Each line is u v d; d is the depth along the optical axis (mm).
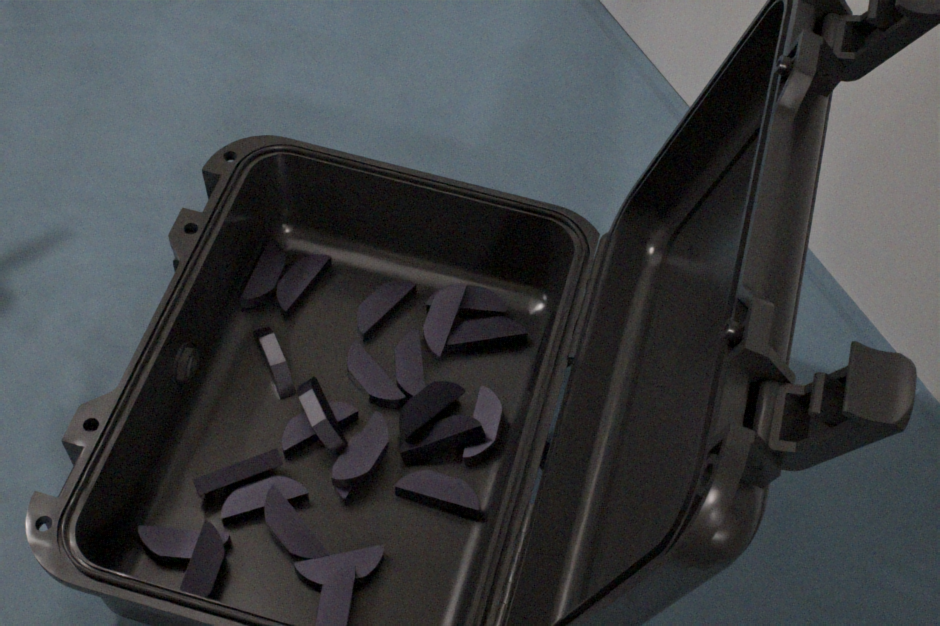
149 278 730
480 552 639
